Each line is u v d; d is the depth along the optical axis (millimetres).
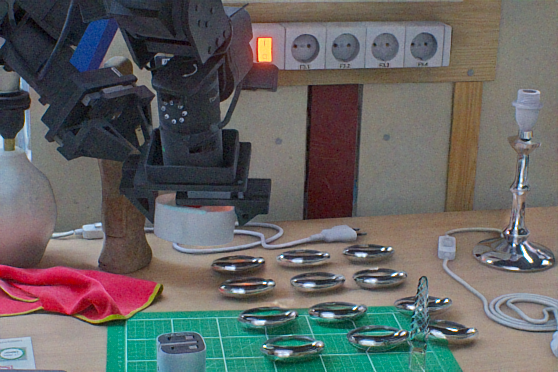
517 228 1449
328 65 1531
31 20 1136
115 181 1352
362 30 1528
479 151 1680
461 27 1608
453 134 1655
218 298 1320
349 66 1538
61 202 1551
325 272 1393
